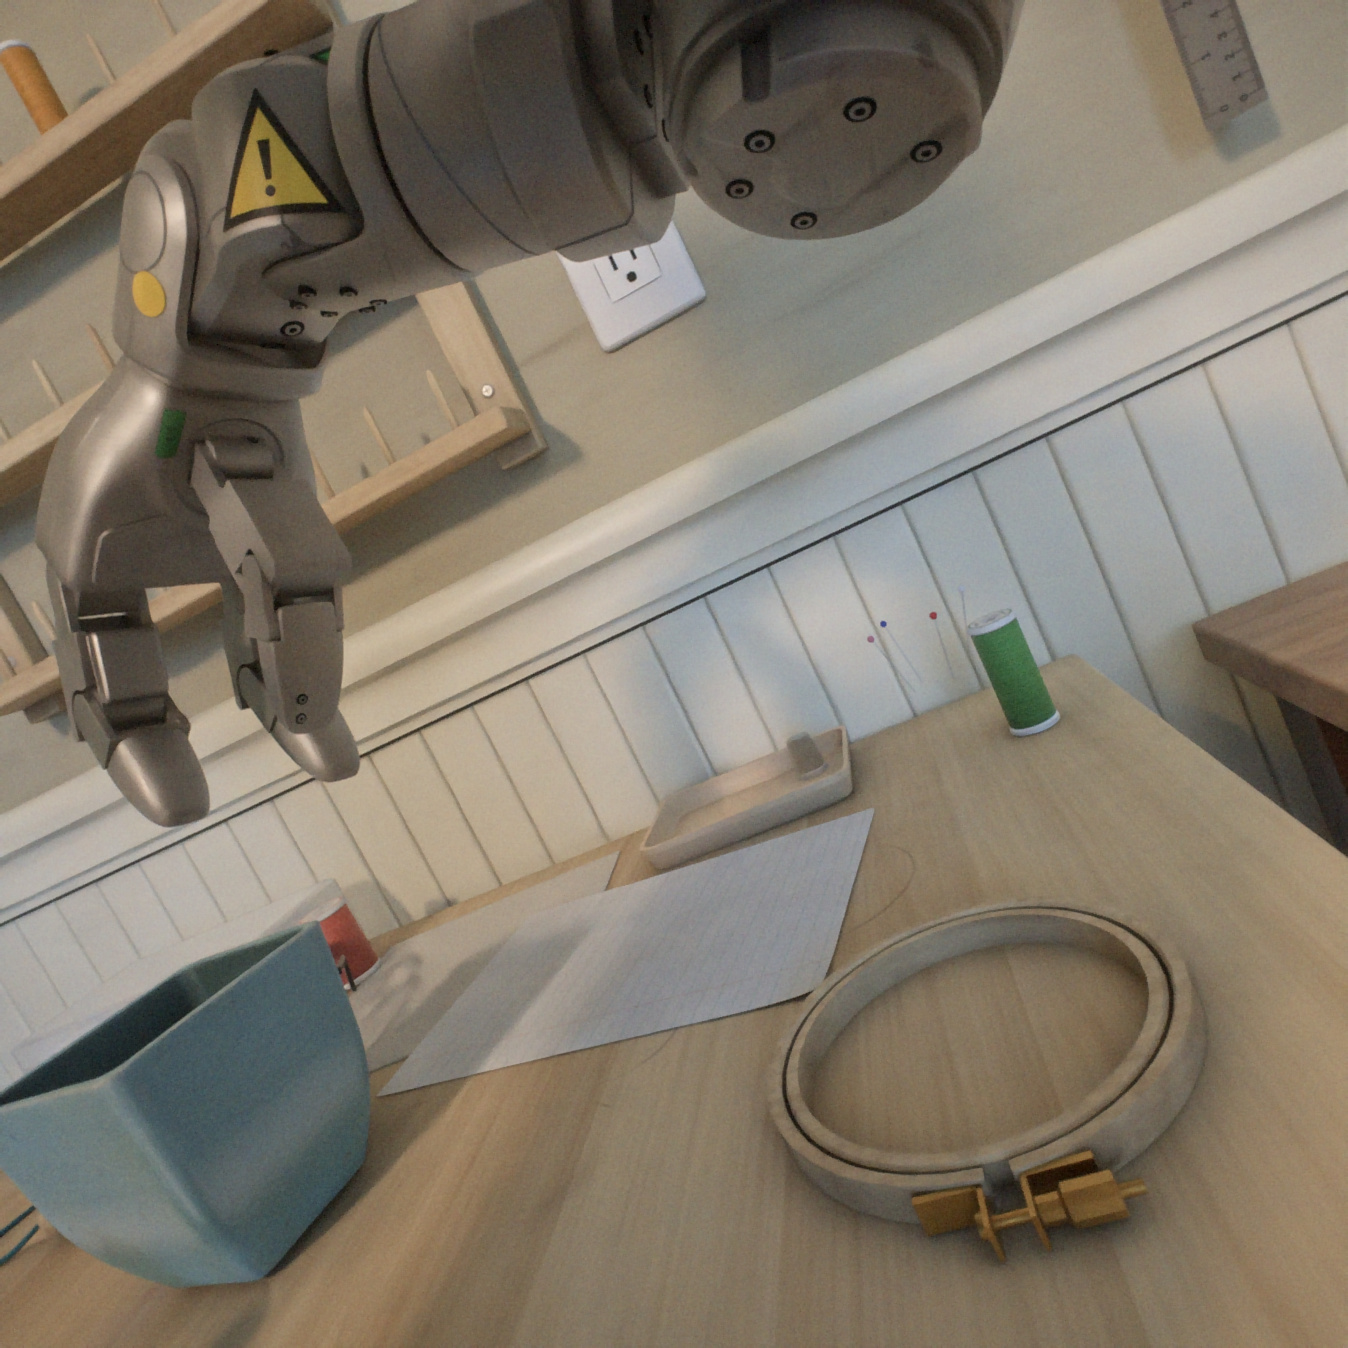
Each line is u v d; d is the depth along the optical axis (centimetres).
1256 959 22.4
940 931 28.5
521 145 19.5
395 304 56.2
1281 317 47.6
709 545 54.7
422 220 21.6
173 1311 30.1
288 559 26.9
